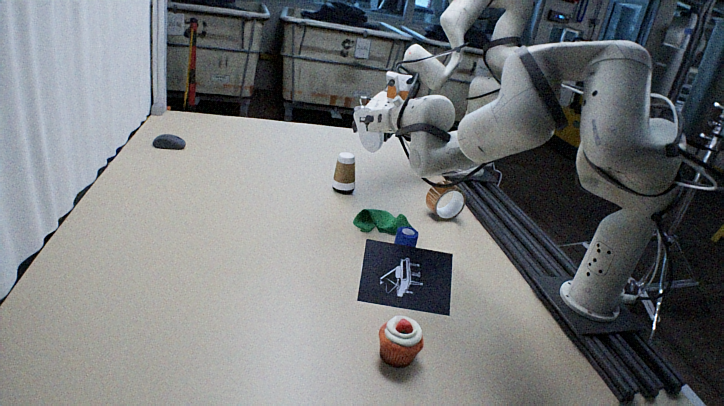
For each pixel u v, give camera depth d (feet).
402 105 2.759
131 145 4.129
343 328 2.425
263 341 2.229
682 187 2.298
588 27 17.624
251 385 1.968
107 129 3.691
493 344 2.507
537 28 17.286
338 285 2.768
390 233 3.482
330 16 12.544
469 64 12.222
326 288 2.719
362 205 3.840
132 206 3.152
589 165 2.254
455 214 3.865
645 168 1.637
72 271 2.399
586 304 2.713
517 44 4.210
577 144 14.595
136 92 4.397
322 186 4.046
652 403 2.237
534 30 17.346
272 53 15.706
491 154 2.119
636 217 2.394
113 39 3.590
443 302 2.716
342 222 3.506
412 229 3.257
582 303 2.731
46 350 1.878
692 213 12.469
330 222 3.473
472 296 2.905
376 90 12.097
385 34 10.645
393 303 2.678
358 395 2.028
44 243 5.087
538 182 12.296
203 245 2.887
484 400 2.118
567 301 2.779
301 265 2.890
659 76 24.348
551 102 1.792
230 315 2.353
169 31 9.550
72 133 2.979
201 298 2.428
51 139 2.618
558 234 9.438
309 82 11.715
